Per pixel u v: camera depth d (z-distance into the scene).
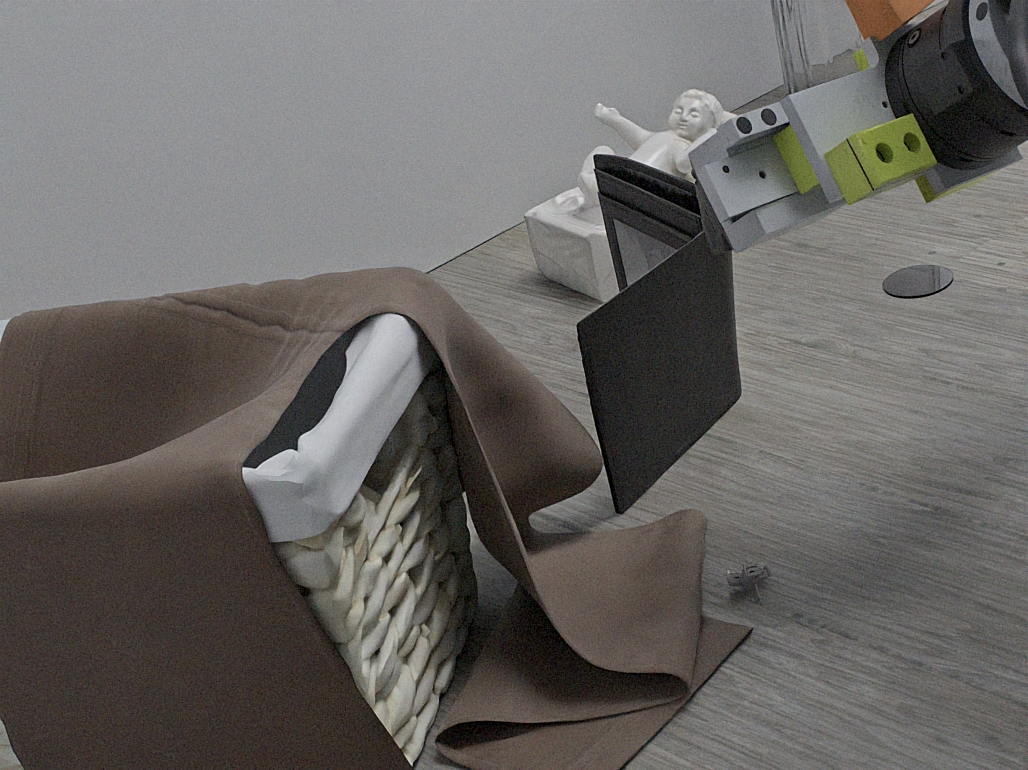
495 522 0.799
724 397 0.954
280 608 0.699
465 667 0.821
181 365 0.828
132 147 1.050
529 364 1.050
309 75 1.107
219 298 0.826
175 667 0.716
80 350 0.840
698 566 0.828
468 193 1.190
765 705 0.754
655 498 0.904
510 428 0.841
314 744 0.727
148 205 1.063
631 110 1.254
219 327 0.823
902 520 0.843
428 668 0.796
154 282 1.075
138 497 0.689
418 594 0.790
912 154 0.731
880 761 0.710
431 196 1.175
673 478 0.916
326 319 0.792
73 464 0.848
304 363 0.759
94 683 0.725
